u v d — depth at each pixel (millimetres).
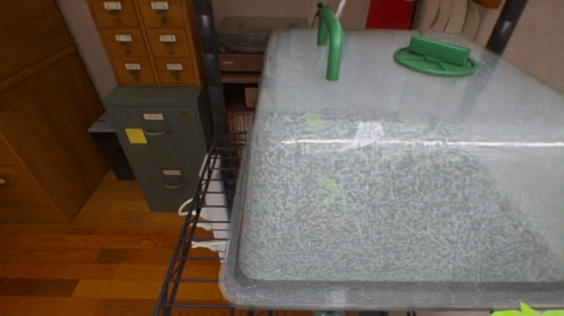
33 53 1280
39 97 1316
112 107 1173
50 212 1462
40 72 1320
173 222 1546
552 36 411
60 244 1430
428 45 230
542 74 428
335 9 1450
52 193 1405
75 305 1198
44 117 1347
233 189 573
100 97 1783
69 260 1361
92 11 1053
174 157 1344
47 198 1392
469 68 219
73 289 1251
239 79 1227
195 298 1229
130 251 1404
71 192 1531
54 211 1456
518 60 474
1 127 1139
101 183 1777
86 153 1648
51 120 1389
